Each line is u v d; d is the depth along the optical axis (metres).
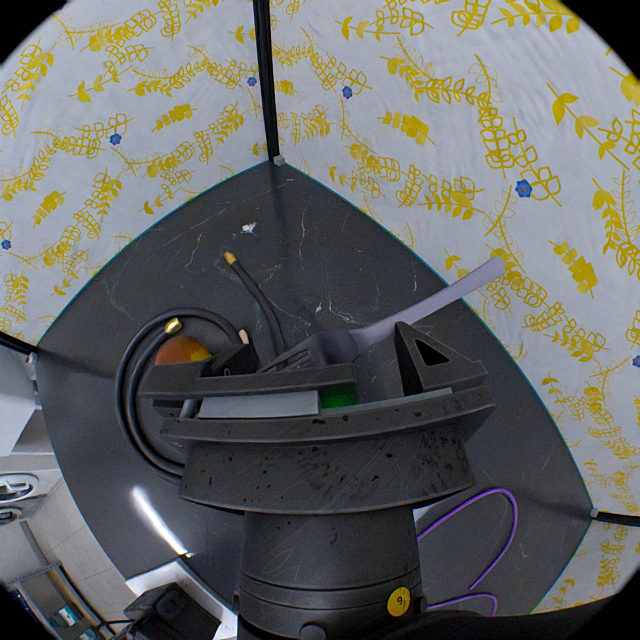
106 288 0.311
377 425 0.051
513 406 0.253
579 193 0.088
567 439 0.210
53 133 0.093
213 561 0.172
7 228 0.108
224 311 0.298
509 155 0.128
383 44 0.115
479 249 0.235
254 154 0.396
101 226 0.269
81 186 0.190
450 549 0.178
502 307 0.252
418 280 0.323
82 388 0.244
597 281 0.109
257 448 0.055
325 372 0.067
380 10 0.075
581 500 0.158
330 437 0.051
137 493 0.198
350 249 0.339
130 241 0.342
